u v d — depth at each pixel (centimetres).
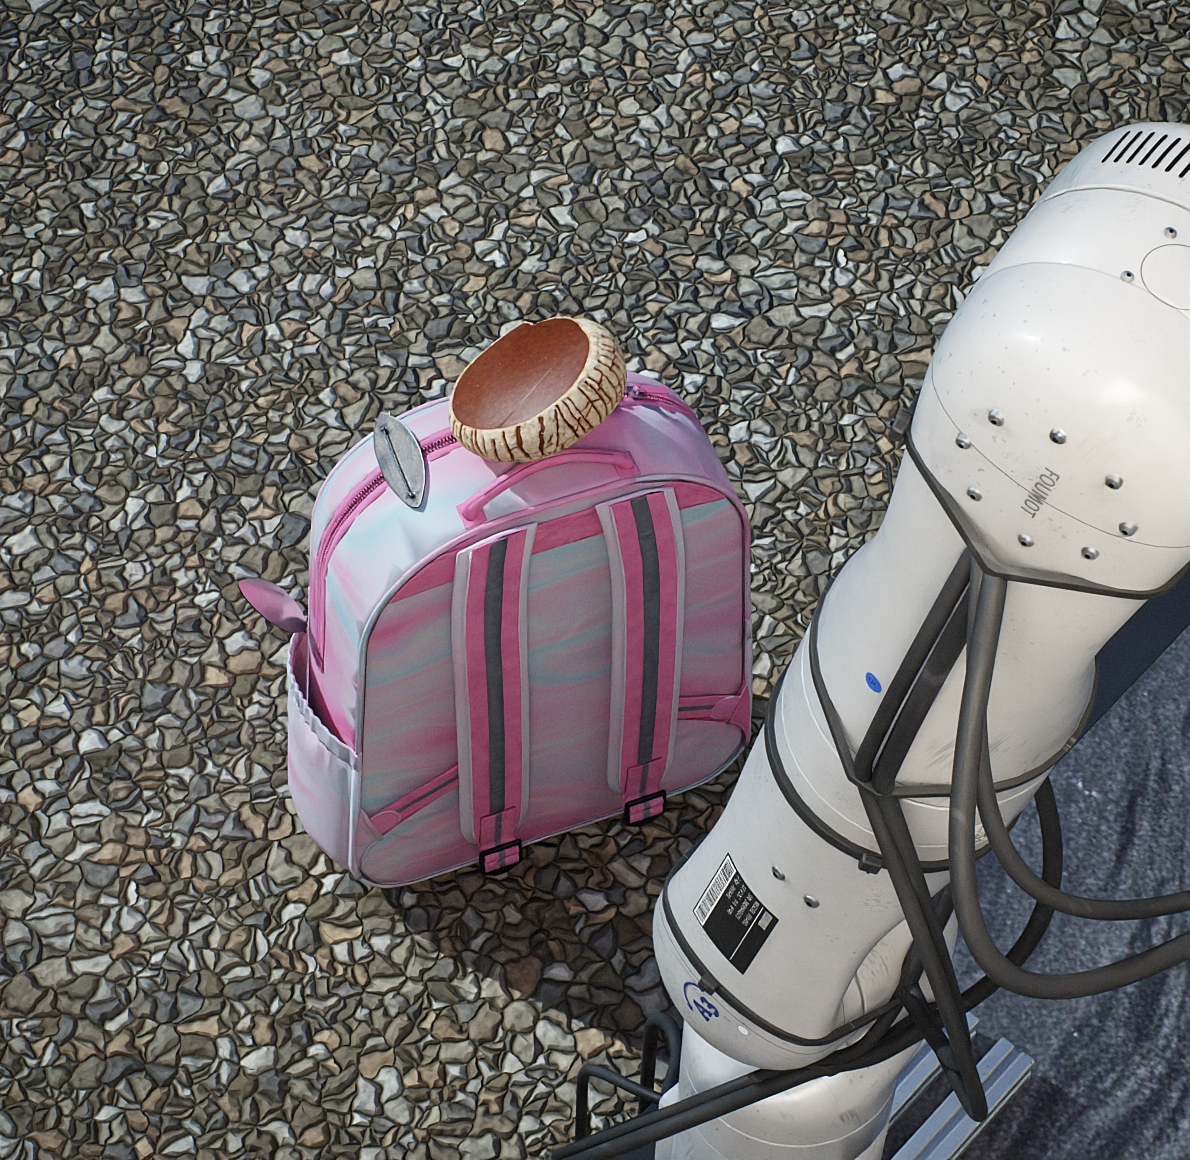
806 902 108.1
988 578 84.6
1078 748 163.5
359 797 231.9
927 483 85.6
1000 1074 150.3
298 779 238.7
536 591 220.1
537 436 207.2
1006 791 99.0
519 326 215.5
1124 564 83.3
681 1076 131.9
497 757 230.8
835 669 97.5
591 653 229.3
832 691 98.1
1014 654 89.8
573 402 206.9
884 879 104.9
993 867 159.1
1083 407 79.2
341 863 241.0
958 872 85.5
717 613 231.8
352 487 217.5
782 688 104.1
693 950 117.3
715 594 229.7
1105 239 81.2
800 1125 126.6
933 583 89.1
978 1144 150.0
